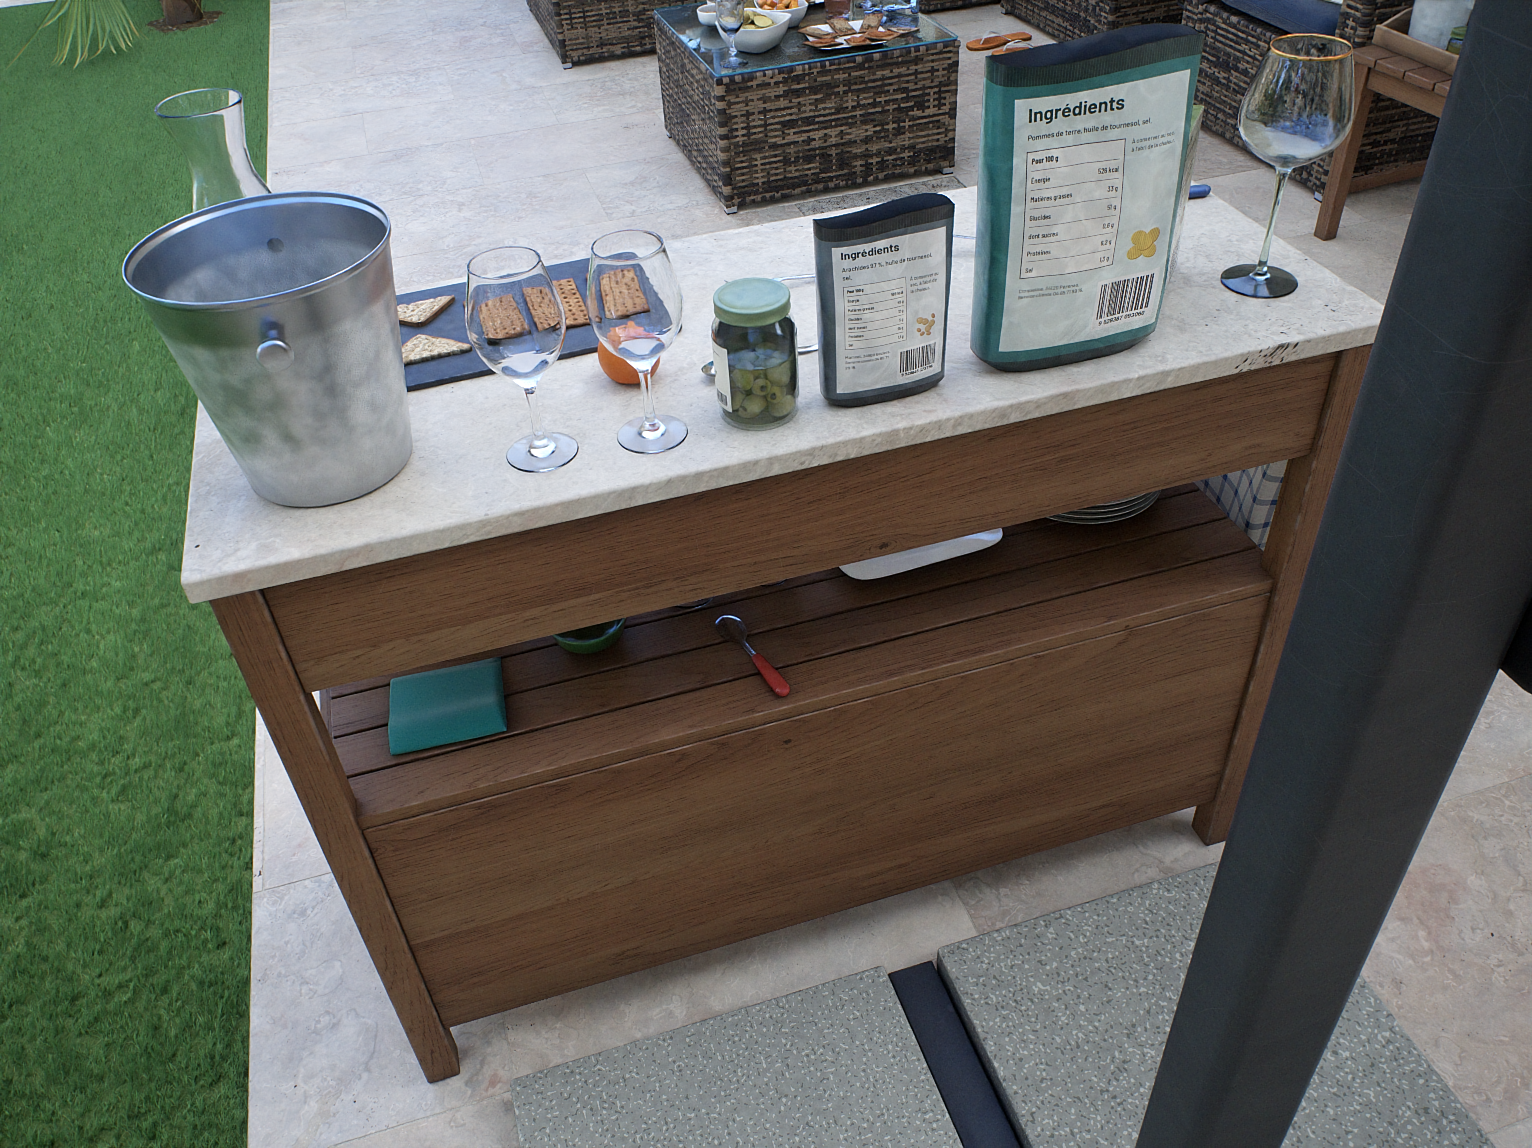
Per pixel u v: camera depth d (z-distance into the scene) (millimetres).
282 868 1745
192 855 1787
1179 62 1000
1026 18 4519
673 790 1305
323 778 1138
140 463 2584
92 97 4485
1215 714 1518
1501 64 372
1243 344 1159
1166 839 1706
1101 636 1365
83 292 3225
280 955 1635
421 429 1118
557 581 1090
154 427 2698
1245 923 637
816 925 1628
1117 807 1579
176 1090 1503
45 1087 1515
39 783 1911
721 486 1065
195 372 940
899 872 1522
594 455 1071
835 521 1145
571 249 3269
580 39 4382
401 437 1049
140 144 4074
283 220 1037
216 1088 1508
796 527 1135
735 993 1558
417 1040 1423
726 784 1324
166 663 2108
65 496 2496
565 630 1127
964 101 3975
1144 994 1467
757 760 1316
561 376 1178
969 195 1453
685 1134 1365
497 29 4859
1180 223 1233
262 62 4678
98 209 3661
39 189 3809
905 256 1030
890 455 1116
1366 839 582
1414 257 422
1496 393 417
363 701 1319
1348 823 567
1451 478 439
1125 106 1002
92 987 1614
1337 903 613
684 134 3876
